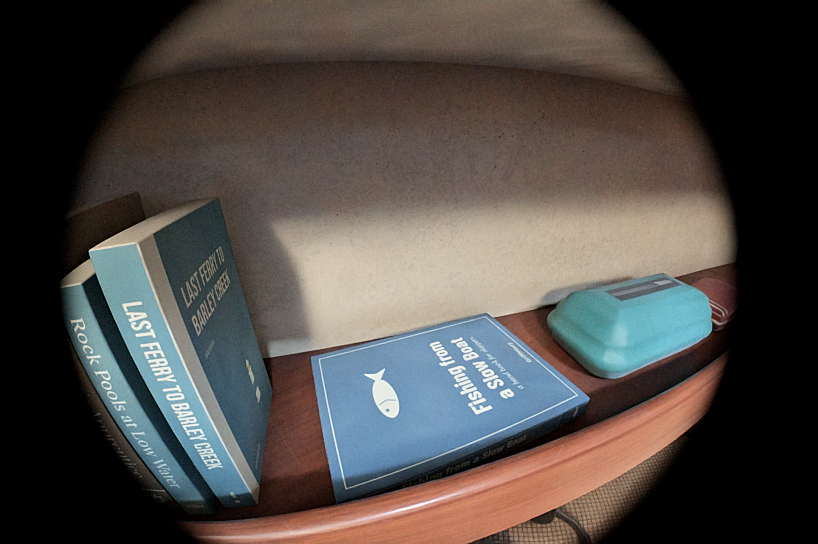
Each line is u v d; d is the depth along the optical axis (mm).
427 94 262
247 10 124
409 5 137
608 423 172
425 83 258
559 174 327
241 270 281
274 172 256
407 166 283
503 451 207
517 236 344
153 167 228
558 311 310
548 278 381
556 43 190
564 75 284
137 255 106
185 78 210
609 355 253
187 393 134
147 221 140
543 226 348
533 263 366
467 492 144
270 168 254
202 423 142
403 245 313
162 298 118
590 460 166
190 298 144
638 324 252
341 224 288
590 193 348
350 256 303
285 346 324
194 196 246
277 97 234
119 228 163
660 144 348
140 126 213
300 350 331
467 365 274
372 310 334
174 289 129
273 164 253
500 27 167
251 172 251
